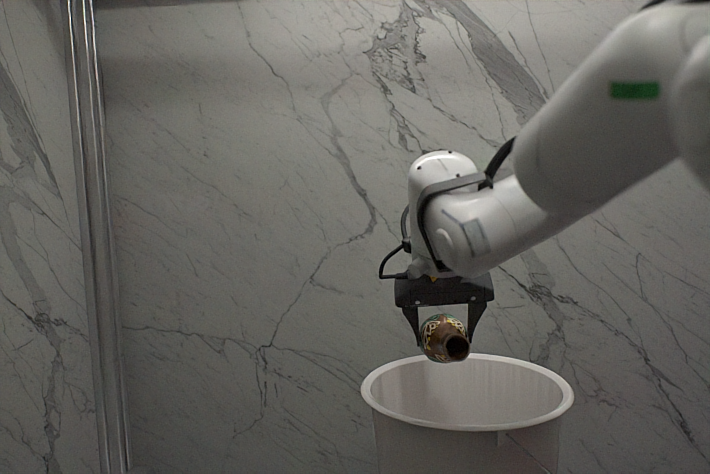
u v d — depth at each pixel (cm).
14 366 82.4
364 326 100.3
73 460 95.9
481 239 54.5
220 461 105.8
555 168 40.2
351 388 101.8
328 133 97.1
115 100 100.1
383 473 77.0
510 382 88.9
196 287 102.5
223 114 98.5
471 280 71.3
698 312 94.5
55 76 93.4
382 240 98.3
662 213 93.3
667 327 95.2
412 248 68.6
